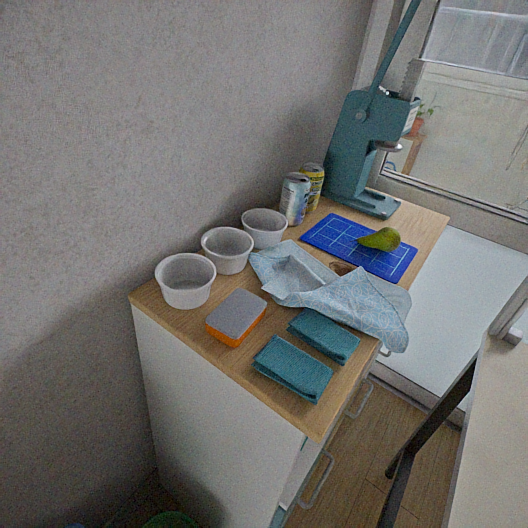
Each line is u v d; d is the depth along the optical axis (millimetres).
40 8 349
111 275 584
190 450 799
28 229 436
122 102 465
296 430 482
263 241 743
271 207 924
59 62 384
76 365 608
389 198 1018
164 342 619
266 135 783
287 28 680
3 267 431
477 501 509
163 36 472
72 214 476
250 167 786
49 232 461
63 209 463
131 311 666
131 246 592
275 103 757
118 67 440
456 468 558
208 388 593
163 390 731
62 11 365
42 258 468
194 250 748
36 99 381
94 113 440
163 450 937
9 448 566
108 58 425
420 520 1129
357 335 591
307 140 960
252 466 627
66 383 608
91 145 456
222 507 845
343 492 1171
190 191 655
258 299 593
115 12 409
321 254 773
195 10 495
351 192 973
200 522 1044
